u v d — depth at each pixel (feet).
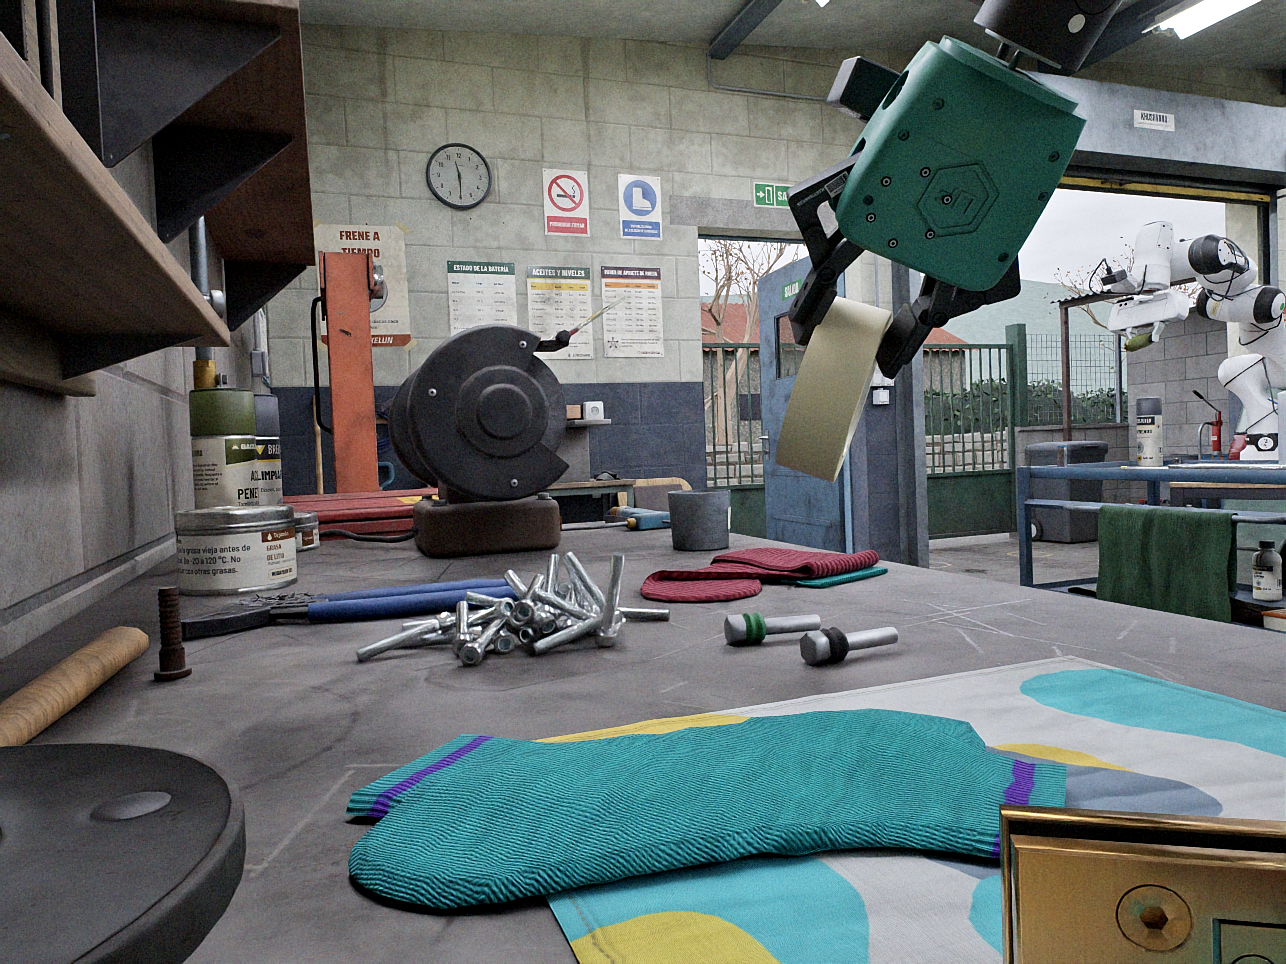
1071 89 14.448
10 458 1.925
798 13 12.812
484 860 0.751
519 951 0.661
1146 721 1.108
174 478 3.955
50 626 2.142
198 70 2.875
